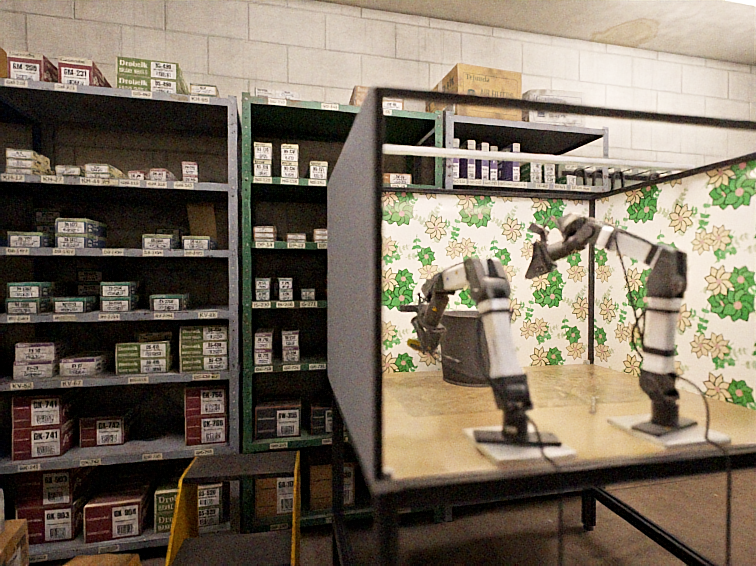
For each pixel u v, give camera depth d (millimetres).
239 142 2259
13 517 1936
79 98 1807
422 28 2500
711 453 1010
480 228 1920
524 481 901
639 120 994
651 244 1124
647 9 2430
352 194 1096
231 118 1815
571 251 1346
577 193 2422
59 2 2074
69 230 1745
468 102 893
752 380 1338
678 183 1589
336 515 1732
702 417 1260
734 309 1391
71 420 1824
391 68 2462
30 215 2061
